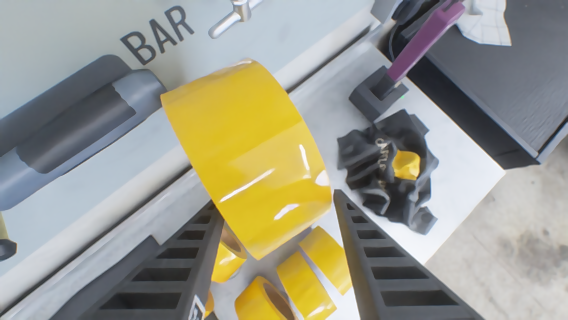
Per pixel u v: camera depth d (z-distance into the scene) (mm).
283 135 95
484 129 571
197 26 171
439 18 294
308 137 99
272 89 100
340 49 514
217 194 88
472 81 562
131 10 132
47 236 246
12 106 128
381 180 483
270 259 450
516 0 627
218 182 88
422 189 489
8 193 129
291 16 241
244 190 91
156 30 152
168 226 454
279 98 98
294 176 98
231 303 429
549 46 598
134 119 148
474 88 558
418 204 455
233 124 93
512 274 1295
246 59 118
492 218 1362
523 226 1360
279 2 212
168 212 460
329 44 450
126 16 133
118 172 245
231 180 90
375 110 480
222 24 143
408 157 458
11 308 392
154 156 270
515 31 604
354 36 510
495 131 552
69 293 419
